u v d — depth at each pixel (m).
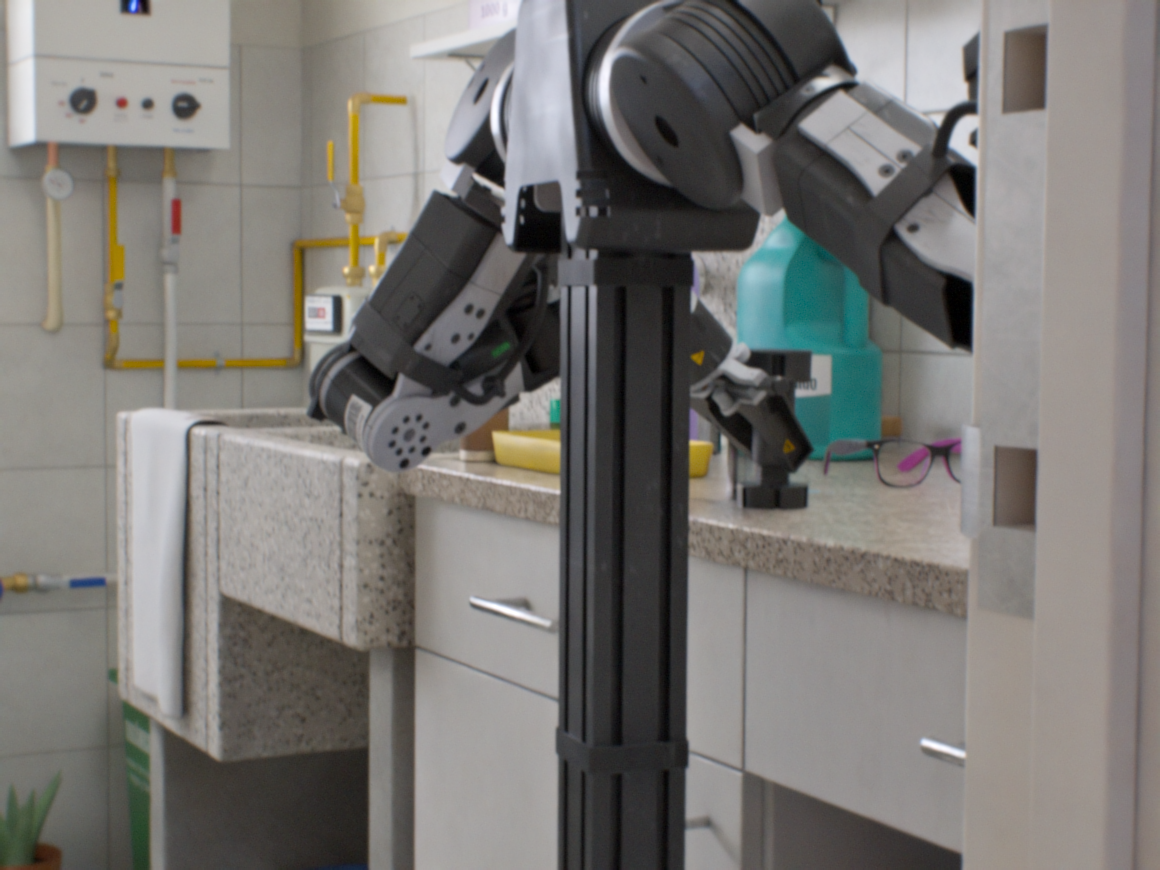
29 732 3.587
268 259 3.737
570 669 1.239
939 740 1.204
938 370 2.137
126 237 3.612
